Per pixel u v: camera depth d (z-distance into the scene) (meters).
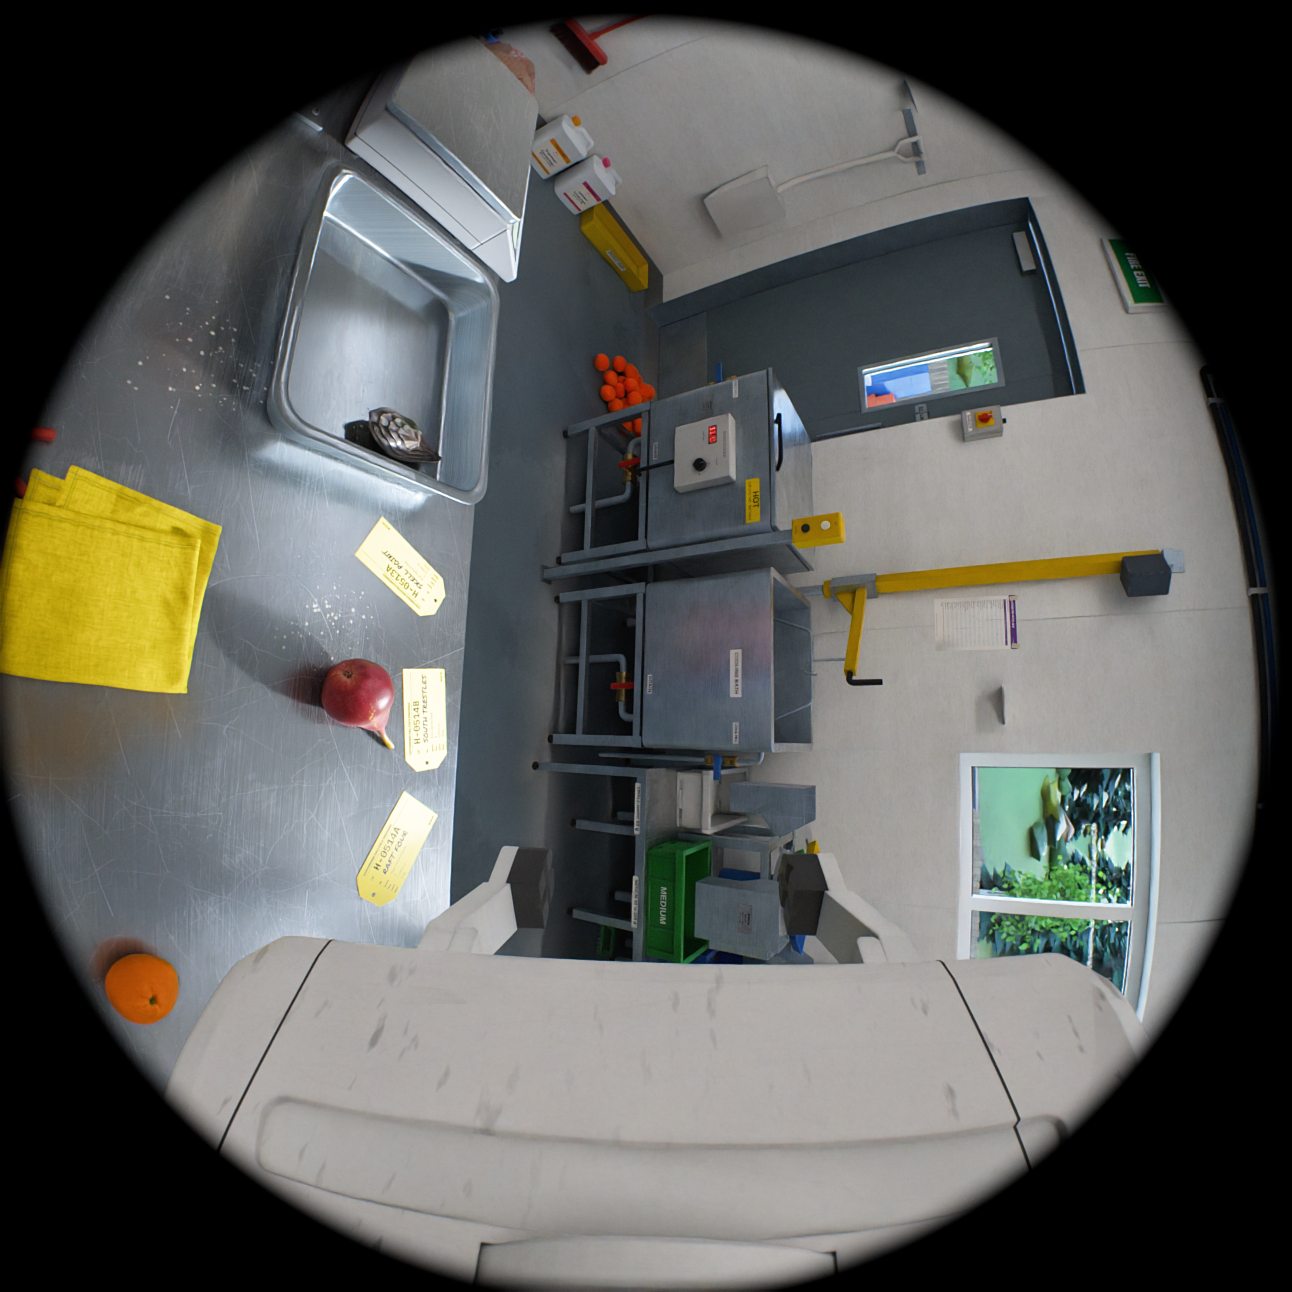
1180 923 1.598
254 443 0.495
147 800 0.407
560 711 2.321
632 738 2.036
